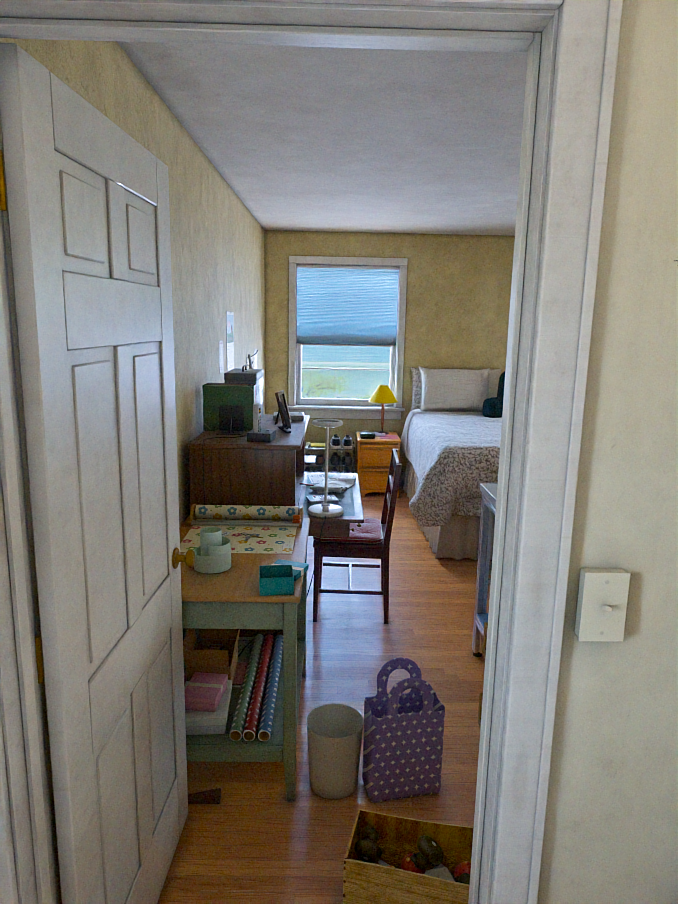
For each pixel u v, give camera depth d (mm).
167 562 1865
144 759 1675
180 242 2814
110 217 1361
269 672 2628
